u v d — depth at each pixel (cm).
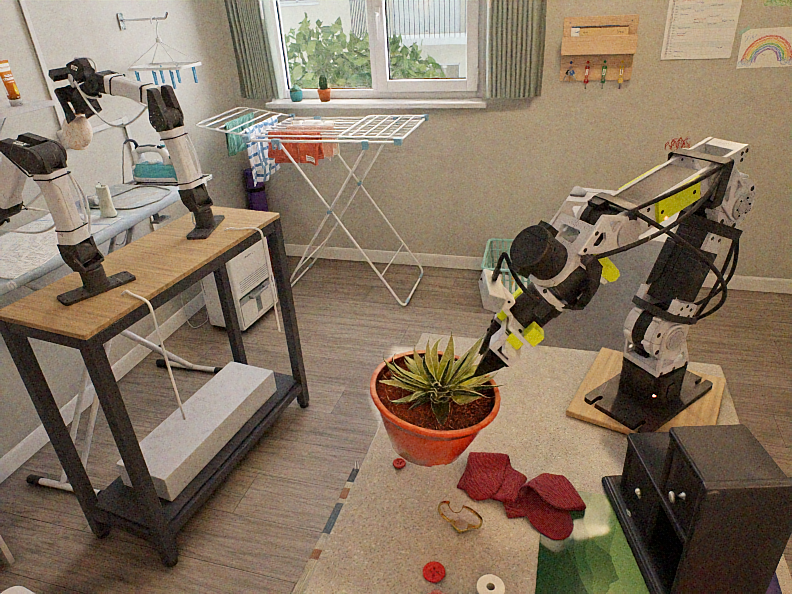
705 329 287.9
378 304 328.5
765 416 230.9
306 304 333.1
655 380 97.3
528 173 323.7
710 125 286.9
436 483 90.6
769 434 222.0
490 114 314.0
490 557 78.5
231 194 357.9
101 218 208.3
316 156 302.9
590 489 87.9
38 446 236.7
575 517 83.3
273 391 236.4
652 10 270.6
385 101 327.2
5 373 220.7
